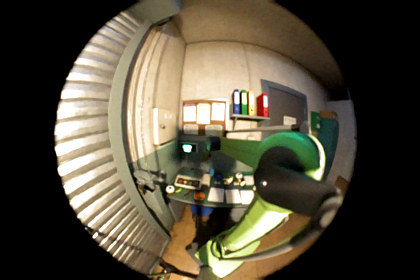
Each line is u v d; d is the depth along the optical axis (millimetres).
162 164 807
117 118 275
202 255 178
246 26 412
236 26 463
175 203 895
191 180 893
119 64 177
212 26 527
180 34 647
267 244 306
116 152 275
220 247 168
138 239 182
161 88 693
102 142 204
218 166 1199
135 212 311
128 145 411
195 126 1137
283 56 674
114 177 253
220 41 839
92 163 132
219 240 207
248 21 306
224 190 825
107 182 197
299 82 723
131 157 432
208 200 689
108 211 123
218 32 646
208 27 551
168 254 280
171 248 390
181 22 409
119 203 223
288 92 825
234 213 640
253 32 487
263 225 80
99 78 110
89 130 127
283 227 447
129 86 347
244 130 347
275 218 68
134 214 293
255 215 102
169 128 811
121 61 178
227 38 759
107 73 146
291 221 458
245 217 126
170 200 789
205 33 681
